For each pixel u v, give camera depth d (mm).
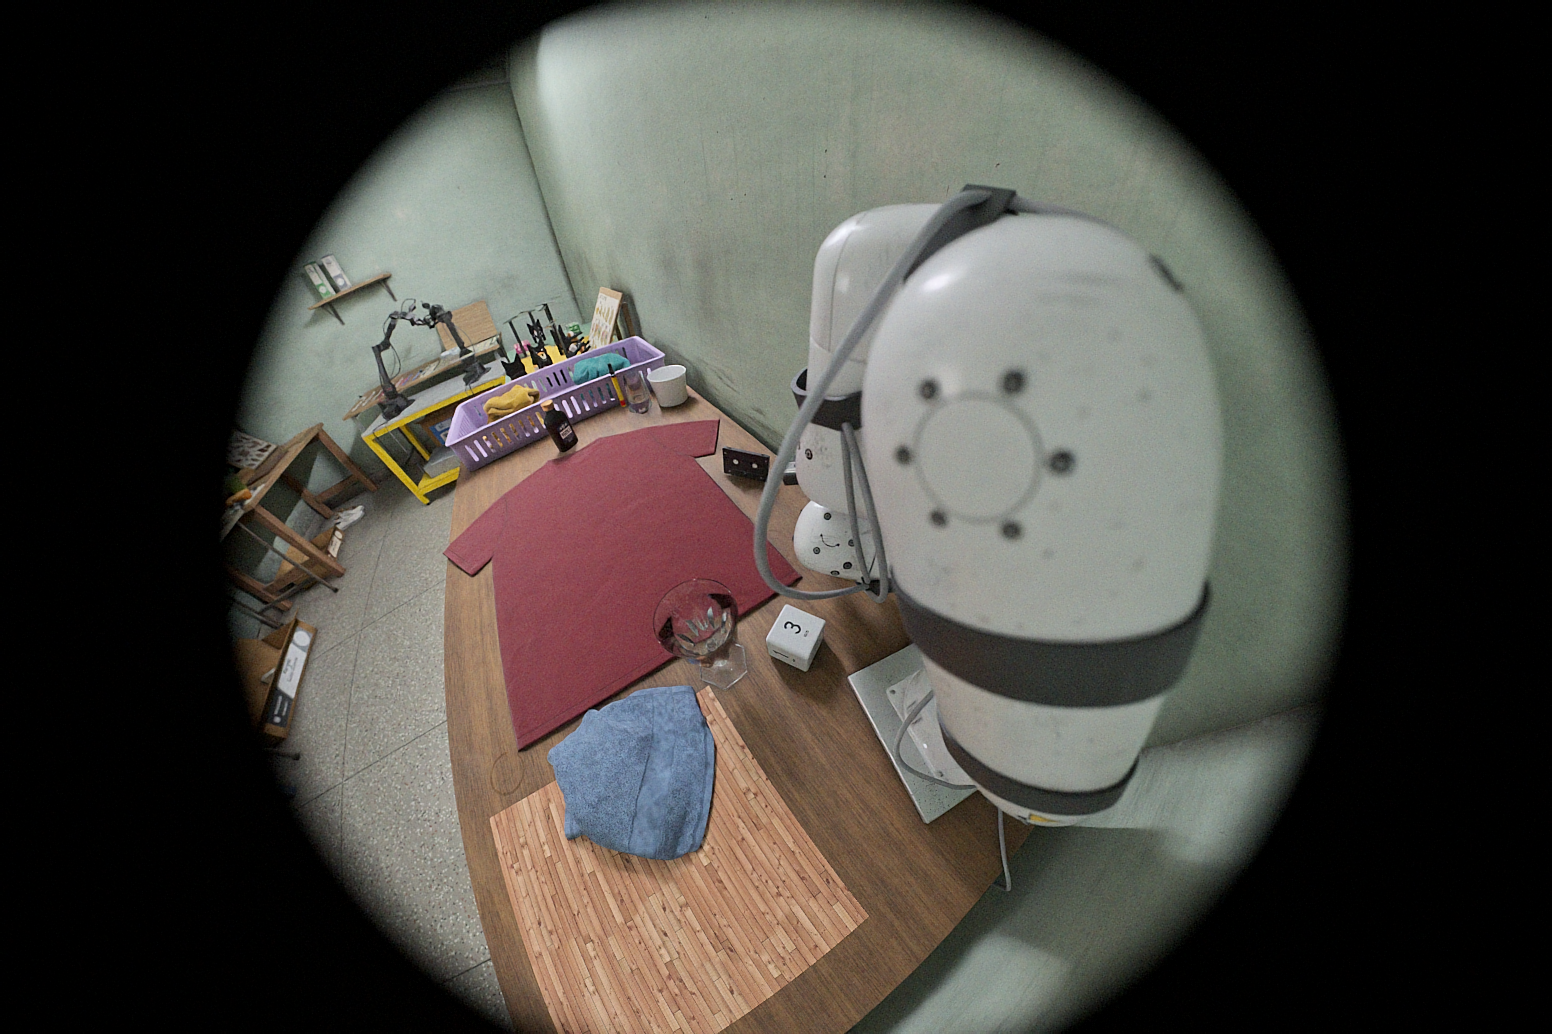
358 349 1621
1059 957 170
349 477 1937
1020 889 281
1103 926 166
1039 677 62
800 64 234
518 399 835
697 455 755
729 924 251
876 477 79
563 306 2485
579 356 1044
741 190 422
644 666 438
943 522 62
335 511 1993
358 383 1738
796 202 363
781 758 366
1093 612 50
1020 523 51
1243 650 186
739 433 816
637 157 587
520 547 587
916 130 212
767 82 273
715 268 599
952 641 77
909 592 90
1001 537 54
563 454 802
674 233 649
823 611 495
